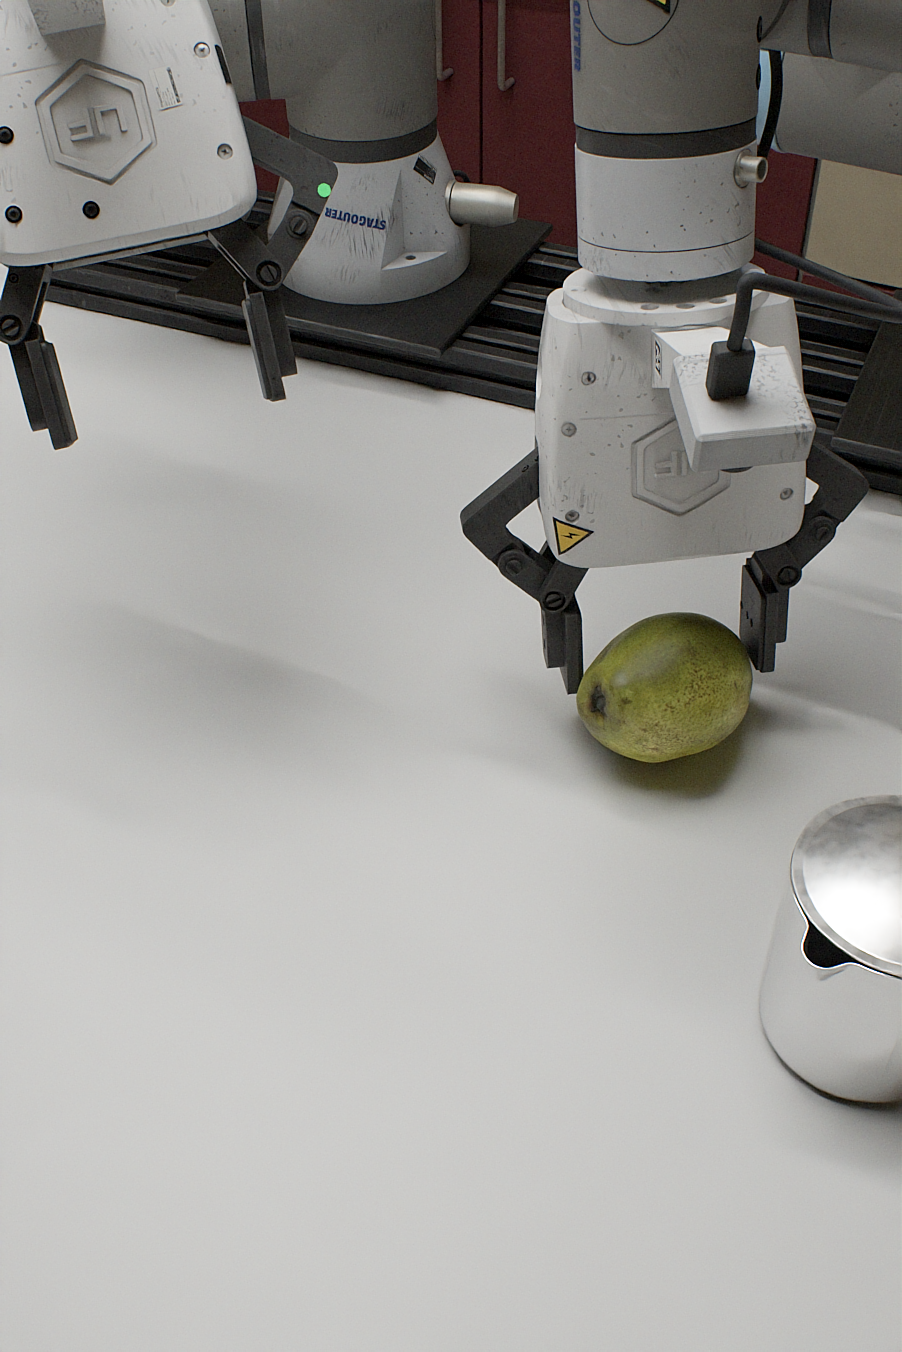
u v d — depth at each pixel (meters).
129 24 0.451
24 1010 0.495
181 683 0.623
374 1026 0.489
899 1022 0.421
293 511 0.719
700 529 0.512
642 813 0.561
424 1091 0.470
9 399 0.807
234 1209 0.439
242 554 0.693
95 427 0.783
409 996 0.498
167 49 0.456
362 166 0.771
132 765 0.586
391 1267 0.424
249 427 0.780
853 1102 0.463
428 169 0.789
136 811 0.566
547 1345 0.406
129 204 0.463
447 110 1.887
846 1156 0.449
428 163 0.788
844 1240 0.428
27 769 0.585
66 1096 0.469
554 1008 0.493
